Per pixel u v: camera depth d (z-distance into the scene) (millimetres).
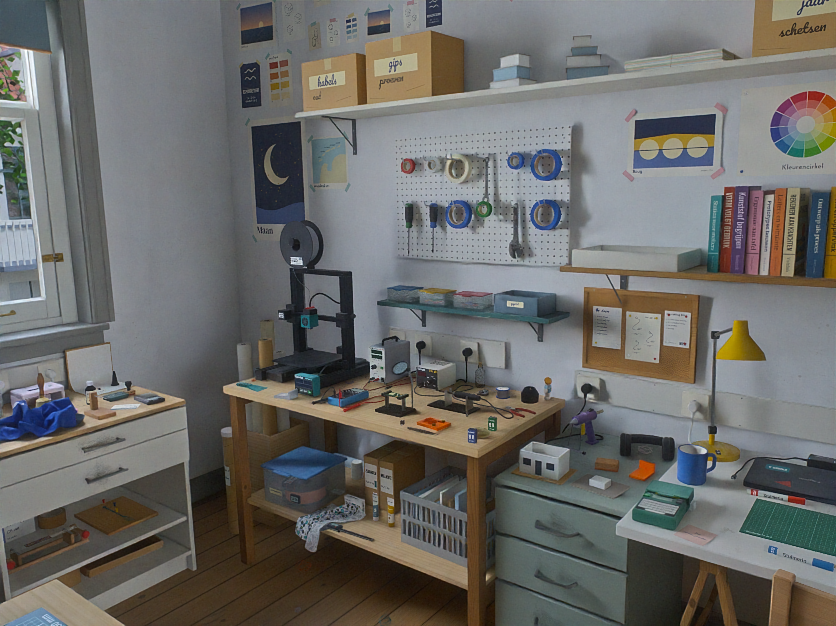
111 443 2494
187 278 3426
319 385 2648
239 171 3532
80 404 2736
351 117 2932
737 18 2050
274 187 3388
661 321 2313
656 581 2132
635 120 2275
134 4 3078
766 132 2048
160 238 3287
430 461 3044
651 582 2089
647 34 2213
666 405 2343
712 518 1743
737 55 2065
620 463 2204
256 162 3440
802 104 1981
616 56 2283
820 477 1937
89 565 2773
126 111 3094
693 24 2126
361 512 2713
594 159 2382
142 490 3062
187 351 3464
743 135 2086
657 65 1991
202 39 3371
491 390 2692
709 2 2090
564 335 2554
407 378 2879
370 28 2882
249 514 2925
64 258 3049
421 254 2872
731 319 2189
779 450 2161
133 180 3150
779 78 2008
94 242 3017
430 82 2467
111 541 2664
